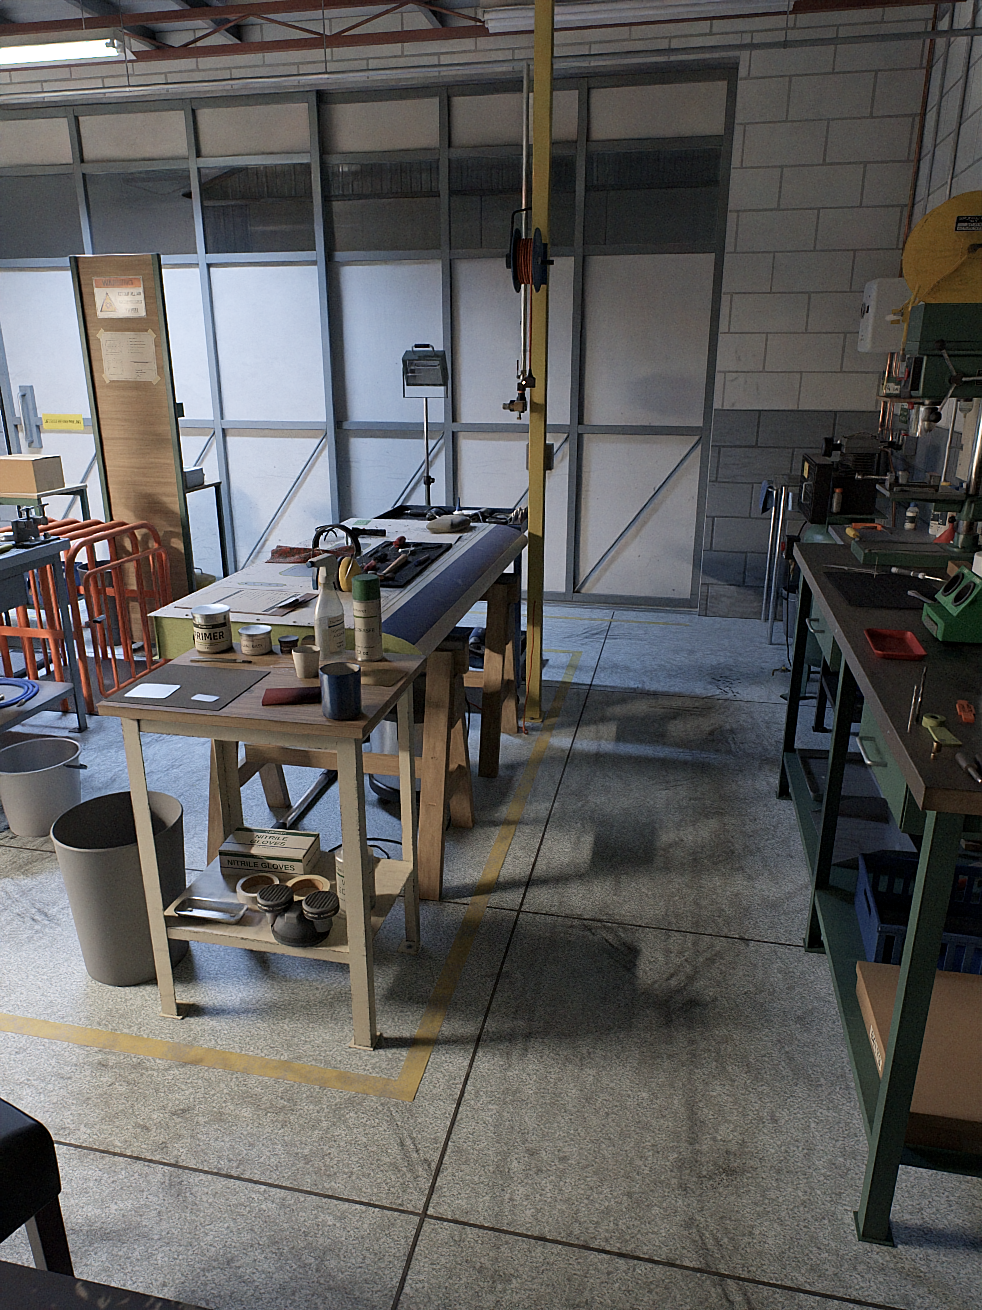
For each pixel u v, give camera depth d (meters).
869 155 4.458
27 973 2.257
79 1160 1.732
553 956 2.321
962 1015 1.751
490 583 2.922
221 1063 1.969
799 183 4.558
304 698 1.846
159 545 4.309
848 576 2.463
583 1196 1.658
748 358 4.862
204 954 2.329
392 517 4.082
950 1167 1.508
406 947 2.349
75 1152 1.750
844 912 2.200
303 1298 1.479
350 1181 1.688
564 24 3.711
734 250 4.716
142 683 1.952
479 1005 2.146
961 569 1.975
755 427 4.964
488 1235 1.584
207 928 2.024
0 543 3.422
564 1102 1.867
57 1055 1.992
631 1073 1.942
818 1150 1.754
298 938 1.948
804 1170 1.711
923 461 3.959
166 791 3.202
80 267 4.115
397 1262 1.537
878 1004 1.780
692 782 3.269
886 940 2.085
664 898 2.569
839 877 2.348
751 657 4.626
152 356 4.174
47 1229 1.313
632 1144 1.767
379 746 3.011
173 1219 1.614
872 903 1.997
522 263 3.084
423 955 2.325
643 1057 1.987
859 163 4.478
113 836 2.350
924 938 1.377
